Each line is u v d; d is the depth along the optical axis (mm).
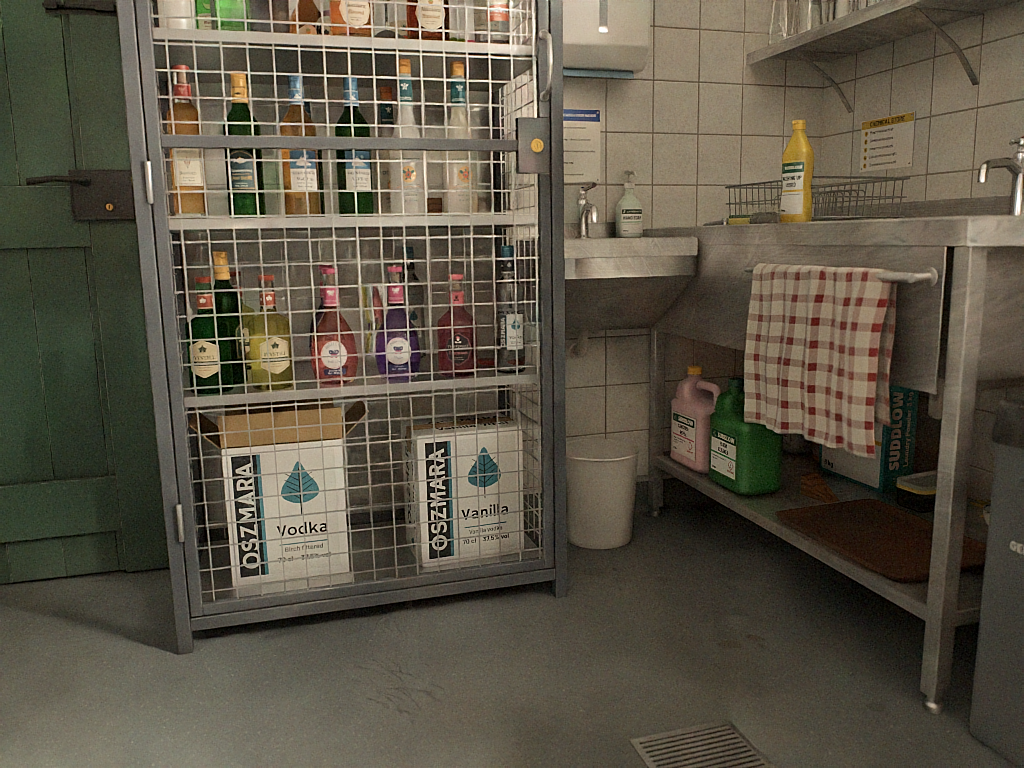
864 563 1624
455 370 1818
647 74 2363
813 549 1768
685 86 2404
